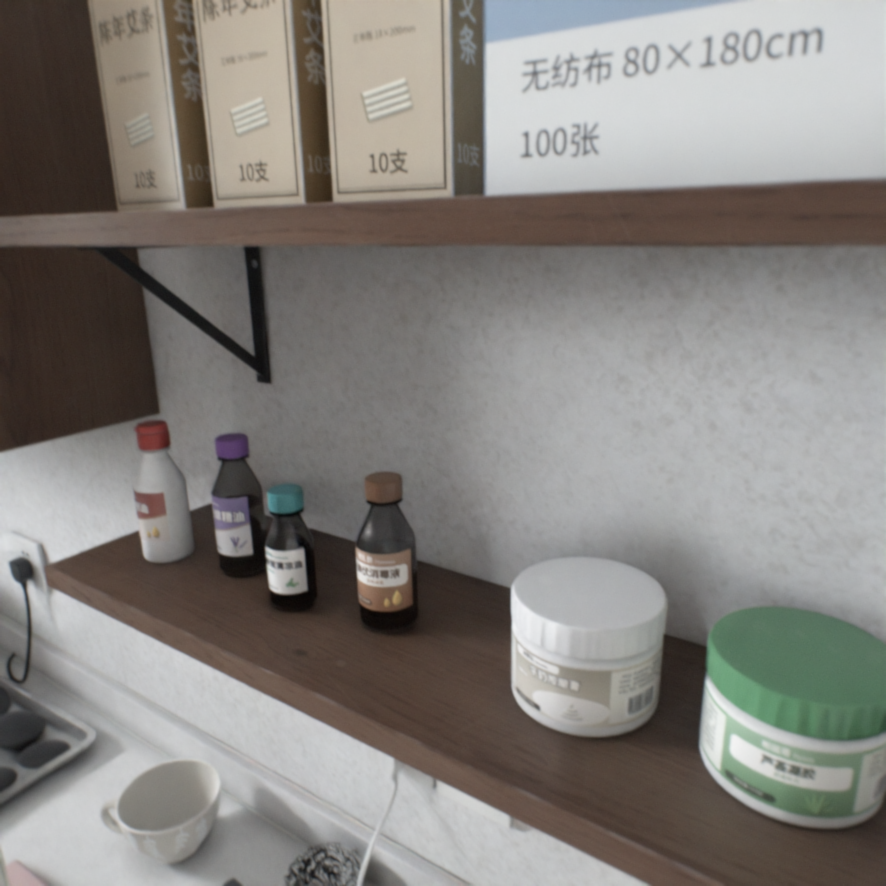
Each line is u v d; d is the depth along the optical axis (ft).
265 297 2.307
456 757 1.375
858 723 1.129
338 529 2.383
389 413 2.129
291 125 1.594
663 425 1.660
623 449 1.732
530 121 1.043
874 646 1.273
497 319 1.840
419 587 2.027
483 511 2.020
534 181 1.063
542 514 1.910
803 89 0.855
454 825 2.421
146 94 1.787
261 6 1.558
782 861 1.138
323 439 2.317
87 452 3.203
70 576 2.128
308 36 1.568
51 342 2.410
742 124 0.898
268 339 2.348
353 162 1.553
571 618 1.382
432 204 1.090
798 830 1.195
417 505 2.156
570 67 0.993
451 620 1.854
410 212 1.116
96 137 2.431
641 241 0.925
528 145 1.054
